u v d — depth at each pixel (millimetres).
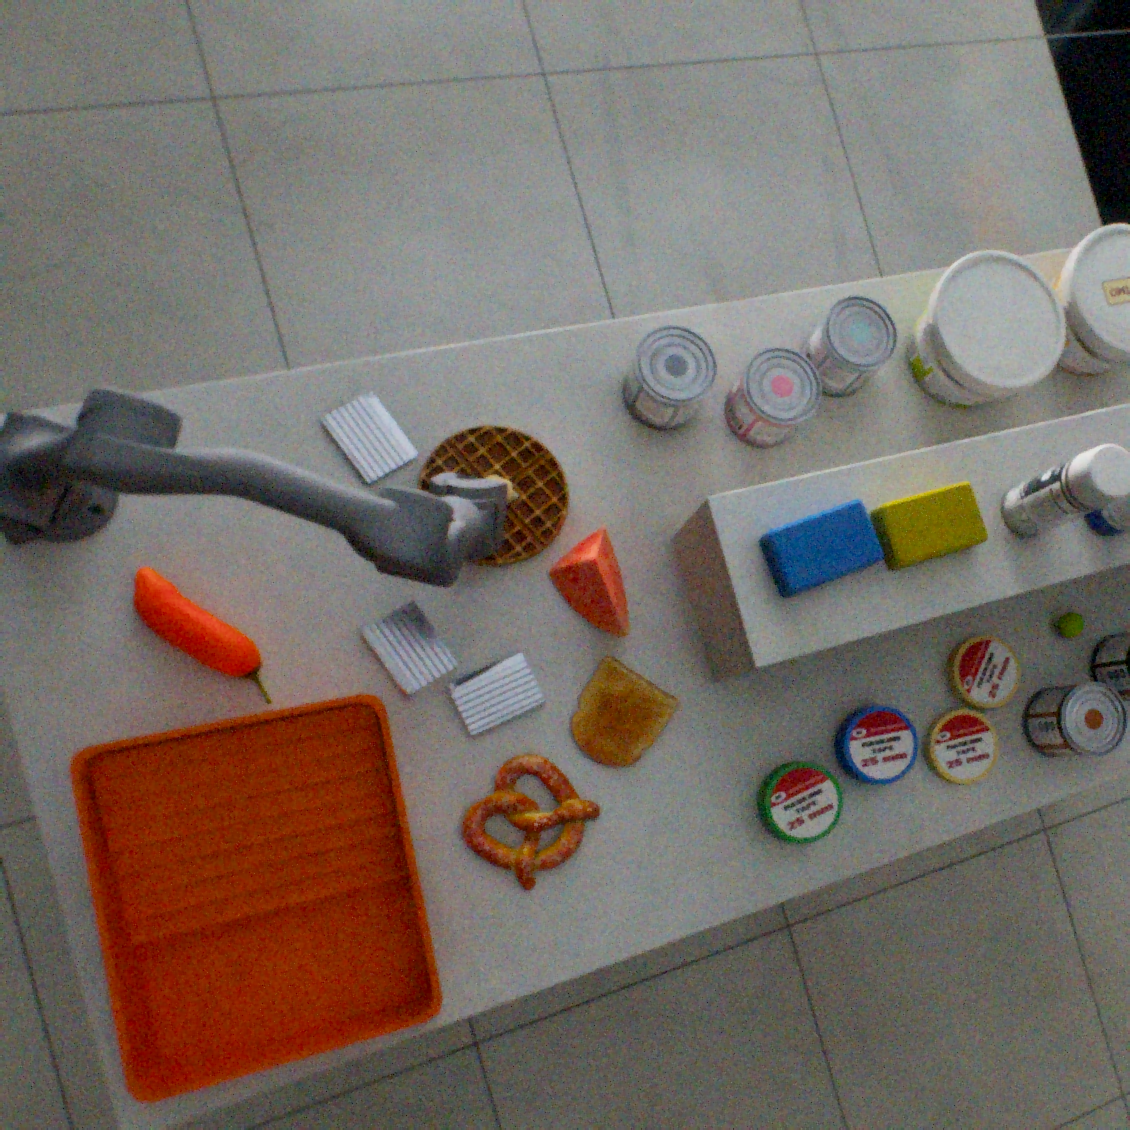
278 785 1248
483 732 1372
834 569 1252
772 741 1493
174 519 1288
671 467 1494
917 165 2573
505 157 2252
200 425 1309
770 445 1535
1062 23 2764
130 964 1188
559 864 1369
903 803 1545
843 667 1540
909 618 1324
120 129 2022
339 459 1356
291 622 1316
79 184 1988
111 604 1256
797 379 1449
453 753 1357
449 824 1346
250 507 1316
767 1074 2199
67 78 2003
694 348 1408
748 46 2466
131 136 2026
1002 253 1525
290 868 1258
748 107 2448
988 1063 2357
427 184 2194
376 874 1291
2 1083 1790
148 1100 1144
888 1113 2271
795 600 1279
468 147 2230
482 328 2194
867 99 2551
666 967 2160
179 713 1265
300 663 1313
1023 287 1532
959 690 1567
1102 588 1696
